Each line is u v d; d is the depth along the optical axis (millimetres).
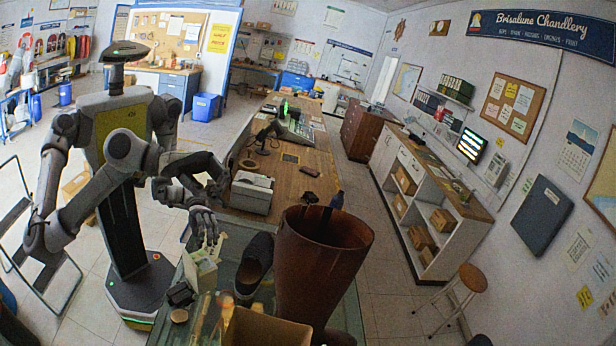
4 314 335
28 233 274
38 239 285
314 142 1984
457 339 1619
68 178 1915
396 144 3261
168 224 2007
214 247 811
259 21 5648
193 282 624
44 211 343
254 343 455
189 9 3445
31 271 925
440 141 2934
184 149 3192
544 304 986
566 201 985
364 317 1742
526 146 1528
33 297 791
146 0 3226
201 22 3588
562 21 883
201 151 456
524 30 1409
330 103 6541
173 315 524
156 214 2052
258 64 6428
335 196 1205
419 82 3710
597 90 707
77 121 531
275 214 1109
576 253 848
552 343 748
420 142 3052
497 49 1885
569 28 829
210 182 944
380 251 2496
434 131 3109
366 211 3096
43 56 3345
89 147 617
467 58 2451
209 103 3967
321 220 436
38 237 286
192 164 451
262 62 6403
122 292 1084
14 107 2218
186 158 437
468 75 2436
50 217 326
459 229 1795
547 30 1104
